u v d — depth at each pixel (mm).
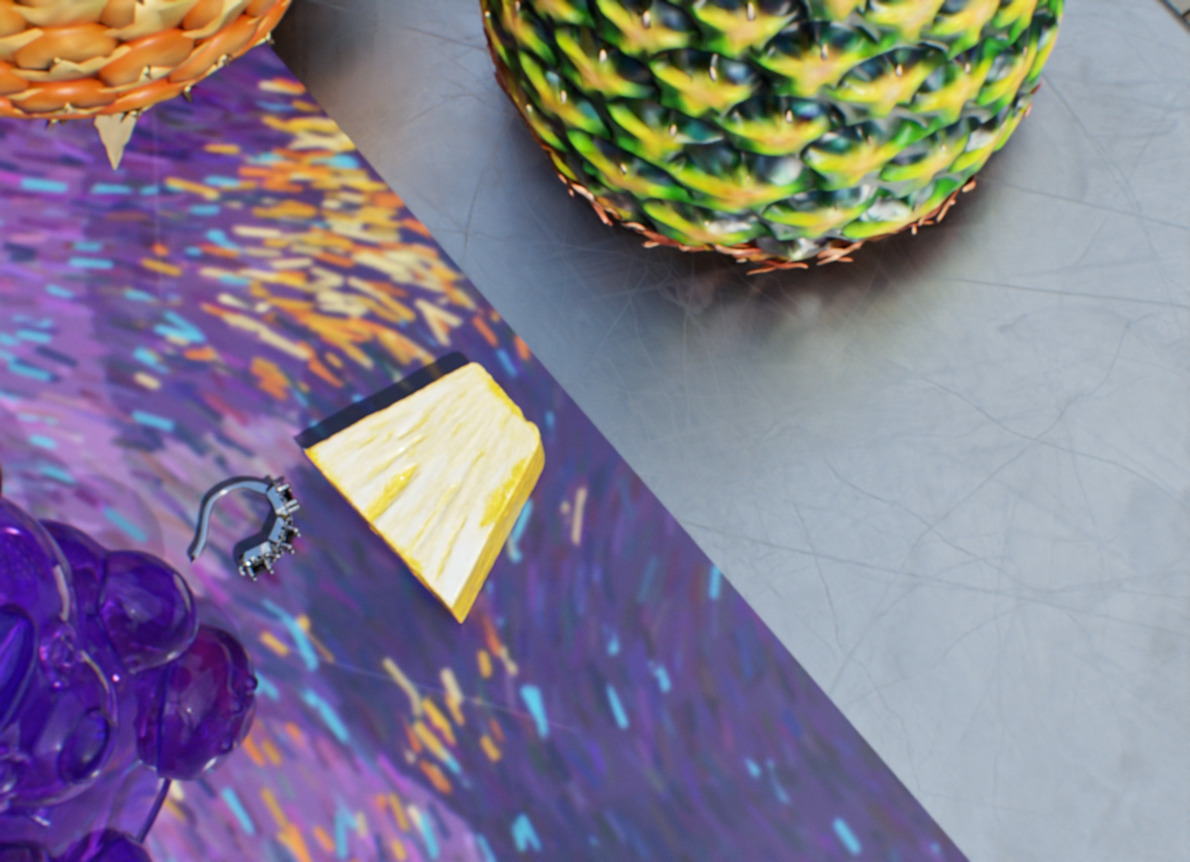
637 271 573
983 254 572
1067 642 546
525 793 537
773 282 572
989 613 548
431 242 573
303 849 535
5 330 570
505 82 544
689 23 469
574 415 561
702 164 510
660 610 548
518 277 574
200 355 567
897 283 571
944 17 474
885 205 535
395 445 544
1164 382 562
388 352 566
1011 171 578
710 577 549
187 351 568
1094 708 542
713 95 482
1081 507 555
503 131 584
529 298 572
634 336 569
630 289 572
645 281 572
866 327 568
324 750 541
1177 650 545
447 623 548
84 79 533
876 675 545
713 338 568
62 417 564
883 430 561
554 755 539
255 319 569
